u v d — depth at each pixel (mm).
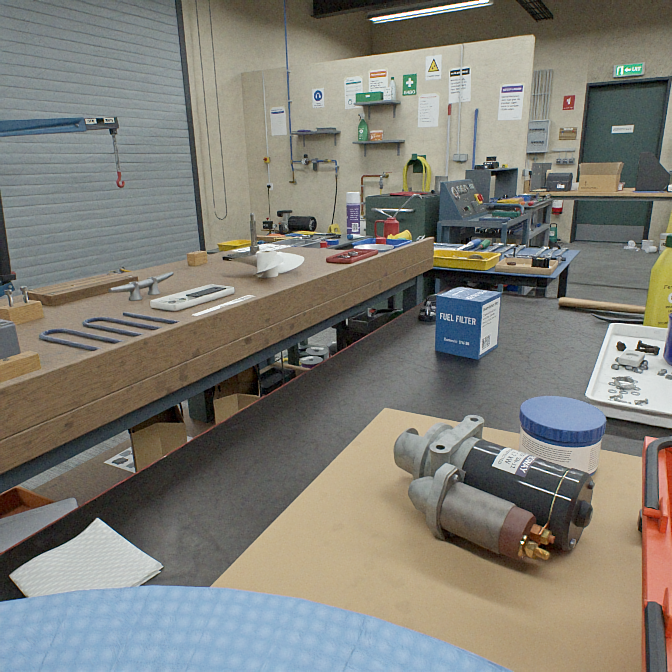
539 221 6607
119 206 4904
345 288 1255
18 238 4168
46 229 4346
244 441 800
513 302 1543
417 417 854
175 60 5226
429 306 1433
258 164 6363
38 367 780
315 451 768
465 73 4944
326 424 847
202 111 5723
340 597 503
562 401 726
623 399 900
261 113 6152
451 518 540
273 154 6221
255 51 6306
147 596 119
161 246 5383
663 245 6765
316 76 5689
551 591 505
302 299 1104
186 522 621
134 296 1240
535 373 1029
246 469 726
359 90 5494
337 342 2120
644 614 277
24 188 4153
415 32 8225
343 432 820
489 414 867
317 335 3926
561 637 456
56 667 102
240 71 6136
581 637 456
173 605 116
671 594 280
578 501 530
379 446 770
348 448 766
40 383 641
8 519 854
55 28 4196
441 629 467
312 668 101
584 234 7946
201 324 861
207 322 872
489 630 464
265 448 779
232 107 6102
